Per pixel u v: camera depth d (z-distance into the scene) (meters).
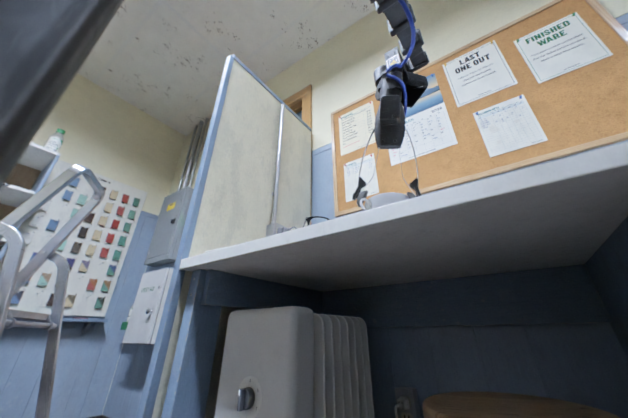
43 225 1.763
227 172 0.966
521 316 0.729
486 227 0.451
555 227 0.454
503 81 1.050
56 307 0.952
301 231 0.517
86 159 2.081
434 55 1.328
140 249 2.220
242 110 1.134
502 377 0.733
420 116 1.212
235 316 0.666
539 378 0.693
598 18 0.942
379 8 0.482
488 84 1.082
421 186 1.077
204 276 0.717
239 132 1.080
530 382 0.699
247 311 0.655
